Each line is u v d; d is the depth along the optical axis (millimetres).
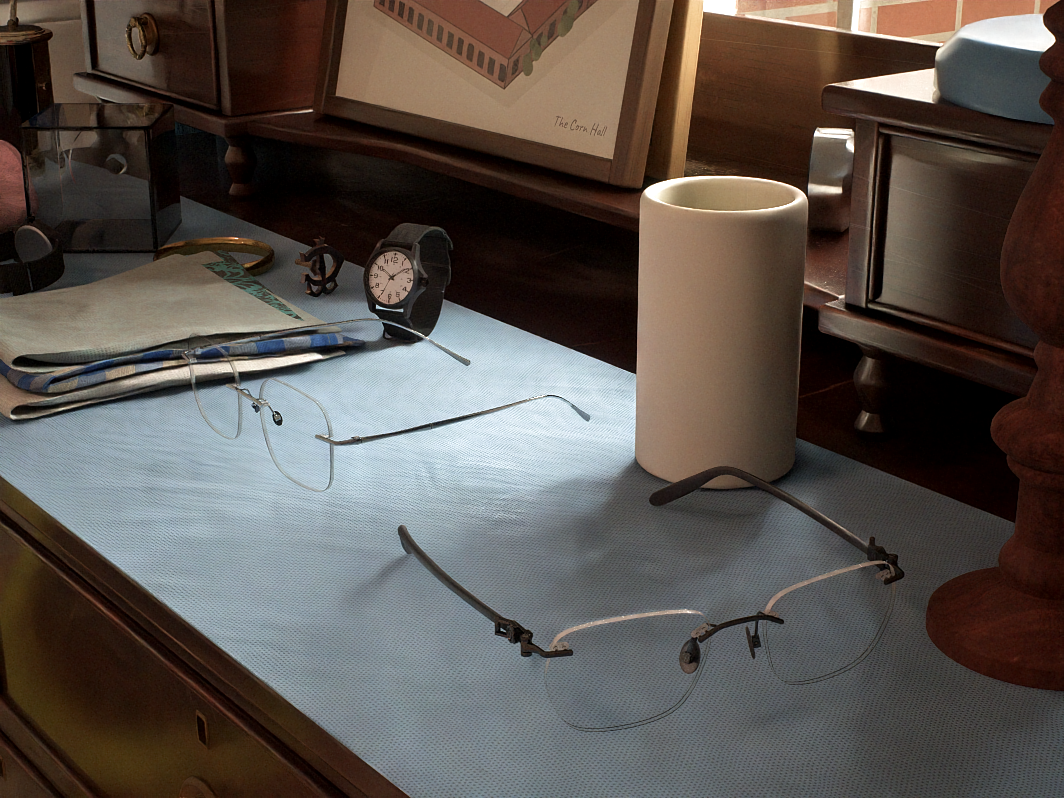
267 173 1258
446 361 852
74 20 1693
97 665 724
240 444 748
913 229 703
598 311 935
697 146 1045
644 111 934
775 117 989
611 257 1039
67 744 776
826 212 843
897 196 706
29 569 767
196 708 649
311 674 558
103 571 652
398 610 600
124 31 1248
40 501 690
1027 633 555
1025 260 525
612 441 750
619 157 940
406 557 640
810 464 725
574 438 754
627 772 503
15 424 772
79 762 768
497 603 605
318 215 1139
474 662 565
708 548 647
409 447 744
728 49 1007
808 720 530
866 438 753
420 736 522
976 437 758
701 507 683
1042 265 520
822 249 830
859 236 726
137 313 885
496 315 929
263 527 666
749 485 697
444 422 694
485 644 576
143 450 742
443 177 1244
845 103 702
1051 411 543
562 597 609
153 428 767
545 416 779
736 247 662
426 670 560
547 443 748
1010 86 635
